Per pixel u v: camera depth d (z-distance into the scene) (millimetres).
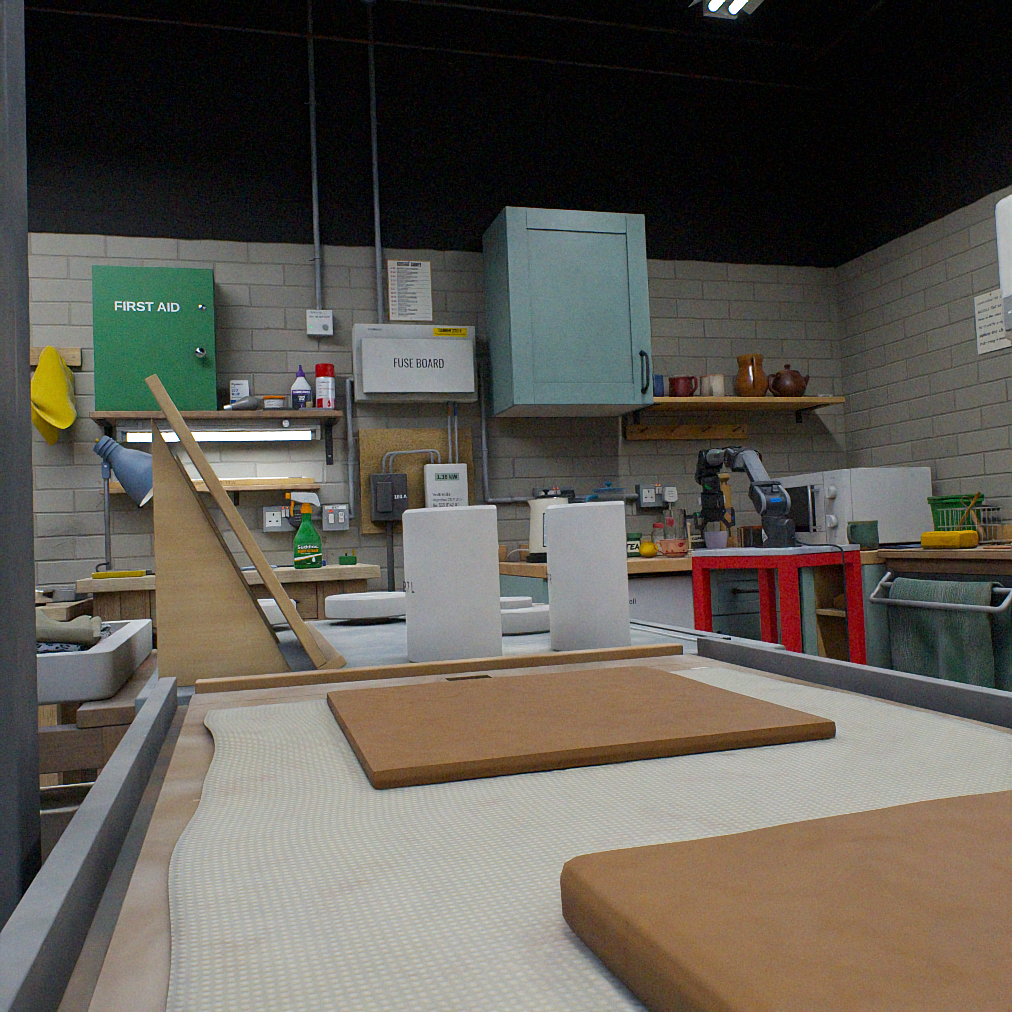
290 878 350
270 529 3097
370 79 3287
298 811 438
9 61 491
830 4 3768
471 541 990
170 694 752
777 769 480
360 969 272
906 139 3370
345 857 371
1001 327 2972
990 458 3038
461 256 3369
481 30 3433
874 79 3526
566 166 3497
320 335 3194
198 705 760
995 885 255
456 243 3366
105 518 2811
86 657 1051
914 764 477
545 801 440
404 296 3300
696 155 3648
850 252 3697
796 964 212
